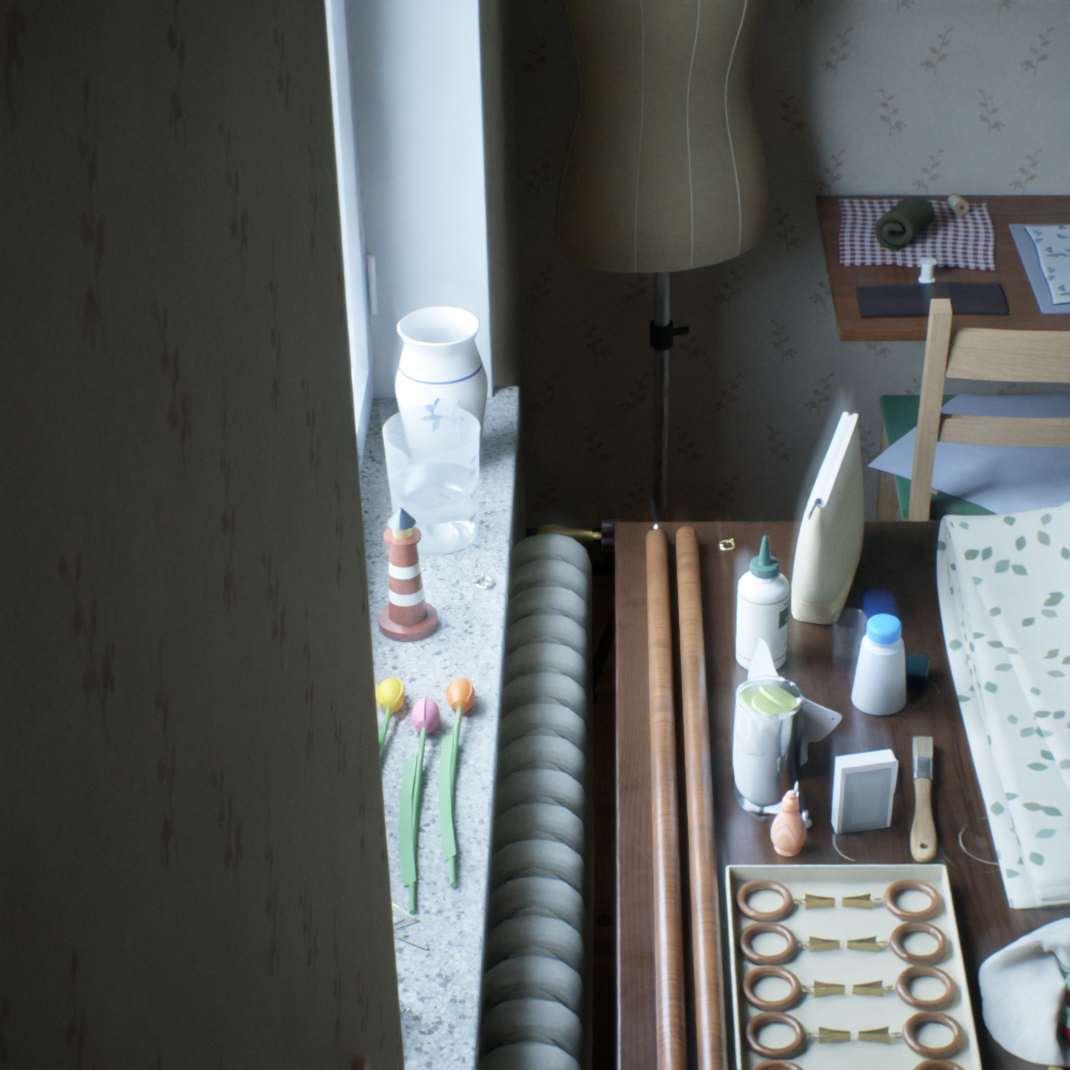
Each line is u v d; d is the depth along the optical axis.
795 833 2.368
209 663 0.901
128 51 0.749
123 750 0.742
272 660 1.068
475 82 2.777
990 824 2.425
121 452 0.740
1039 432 3.352
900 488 3.560
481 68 2.779
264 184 1.046
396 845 2.268
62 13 0.658
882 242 3.561
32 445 0.626
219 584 0.925
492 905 2.386
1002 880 2.354
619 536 2.912
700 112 3.342
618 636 2.730
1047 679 2.615
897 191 3.764
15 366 0.608
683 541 2.851
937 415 3.345
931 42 3.620
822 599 2.698
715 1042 2.134
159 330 0.803
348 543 1.376
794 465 4.059
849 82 3.661
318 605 1.235
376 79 2.778
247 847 0.992
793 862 2.385
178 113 0.837
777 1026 2.183
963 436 3.370
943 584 2.796
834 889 2.344
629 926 2.308
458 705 2.428
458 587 2.646
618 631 2.738
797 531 2.913
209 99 0.902
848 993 2.218
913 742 2.538
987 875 2.361
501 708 2.692
